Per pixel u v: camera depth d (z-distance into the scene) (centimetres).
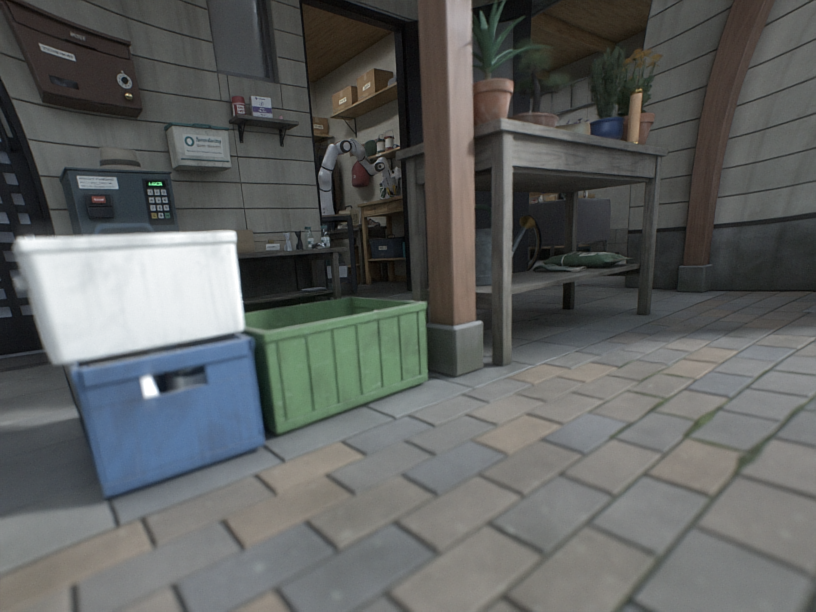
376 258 465.9
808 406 99.0
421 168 155.7
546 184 179.2
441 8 114.7
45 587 59.6
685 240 266.3
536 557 57.9
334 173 531.8
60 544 67.6
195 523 70.5
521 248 346.1
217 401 86.5
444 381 132.2
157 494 79.9
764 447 82.2
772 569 55.1
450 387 126.4
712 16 253.9
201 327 89.8
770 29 241.1
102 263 77.0
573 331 186.4
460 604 51.2
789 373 119.9
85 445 103.8
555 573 54.9
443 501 71.7
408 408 112.5
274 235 289.6
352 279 402.4
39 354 212.6
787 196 240.5
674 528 61.7
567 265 210.2
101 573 60.6
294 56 281.4
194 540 66.3
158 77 236.7
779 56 239.5
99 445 75.5
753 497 68.0
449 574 56.0
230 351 86.2
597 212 454.2
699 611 49.0
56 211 217.6
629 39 564.4
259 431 92.8
